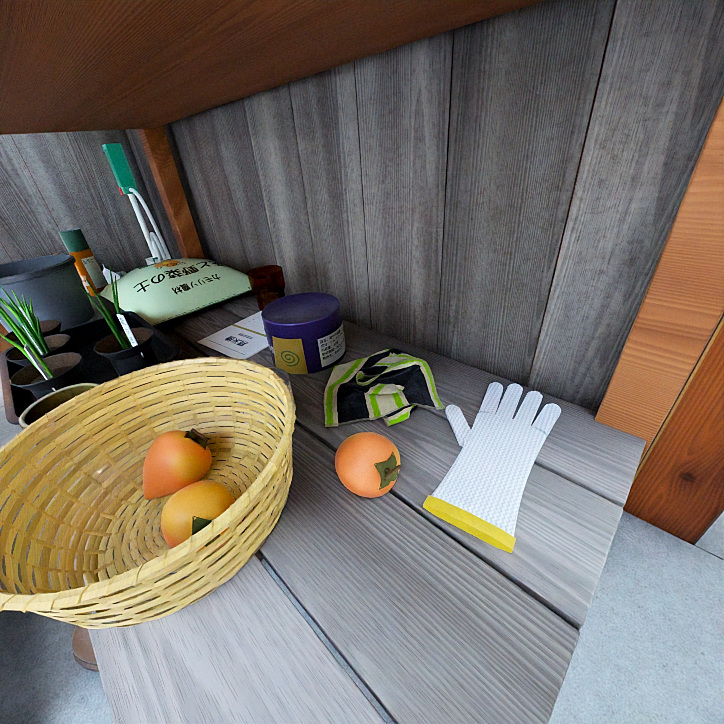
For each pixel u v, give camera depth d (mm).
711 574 452
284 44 368
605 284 424
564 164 399
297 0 265
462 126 460
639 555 481
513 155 433
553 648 236
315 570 295
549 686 220
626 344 360
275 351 554
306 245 821
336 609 269
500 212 475
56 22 257
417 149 519
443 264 577
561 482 350
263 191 847
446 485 346
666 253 305
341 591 279
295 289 944
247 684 233
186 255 1180
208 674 239
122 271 1353
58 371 506
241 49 370
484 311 561
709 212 274
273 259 955
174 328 763
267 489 254
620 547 493
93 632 266
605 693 364
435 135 490
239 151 843
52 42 294
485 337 582
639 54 319
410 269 631
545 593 266
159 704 227
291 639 254
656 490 490
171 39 320
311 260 833
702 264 291
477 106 436
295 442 430
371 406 468
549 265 460
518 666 230
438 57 442
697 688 360
